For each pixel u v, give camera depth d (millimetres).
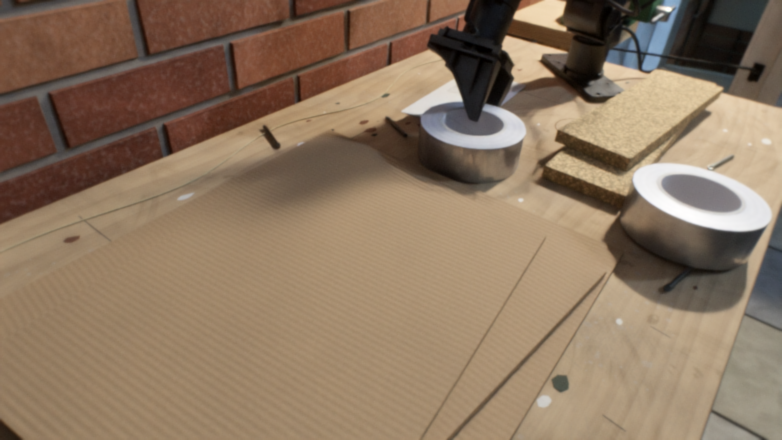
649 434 377
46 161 560
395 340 408
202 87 668
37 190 561
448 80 895
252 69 718
